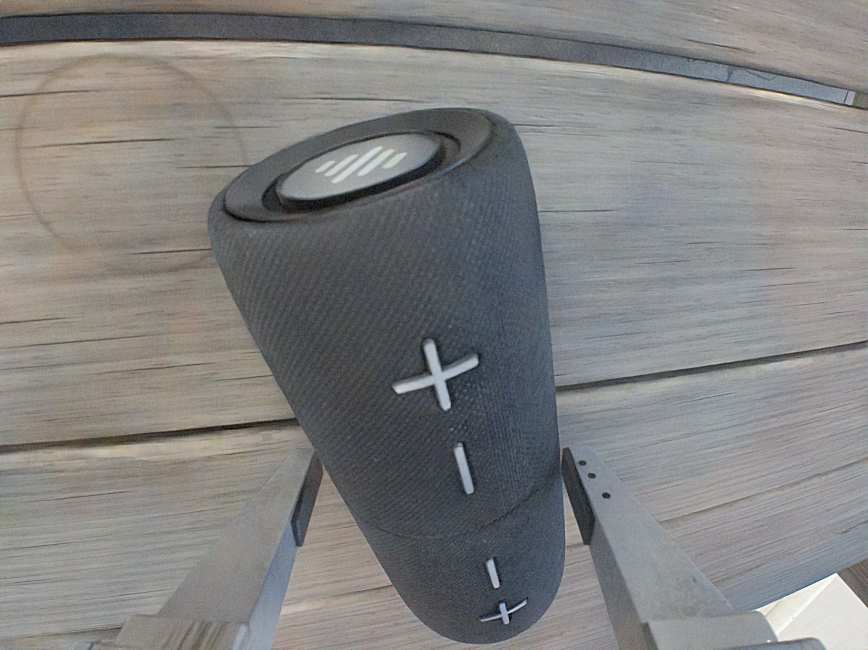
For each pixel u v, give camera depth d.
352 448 0.119
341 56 0.136
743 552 0.429
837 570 0.600
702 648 0.088
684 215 0.197
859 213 0.225
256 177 0.122
